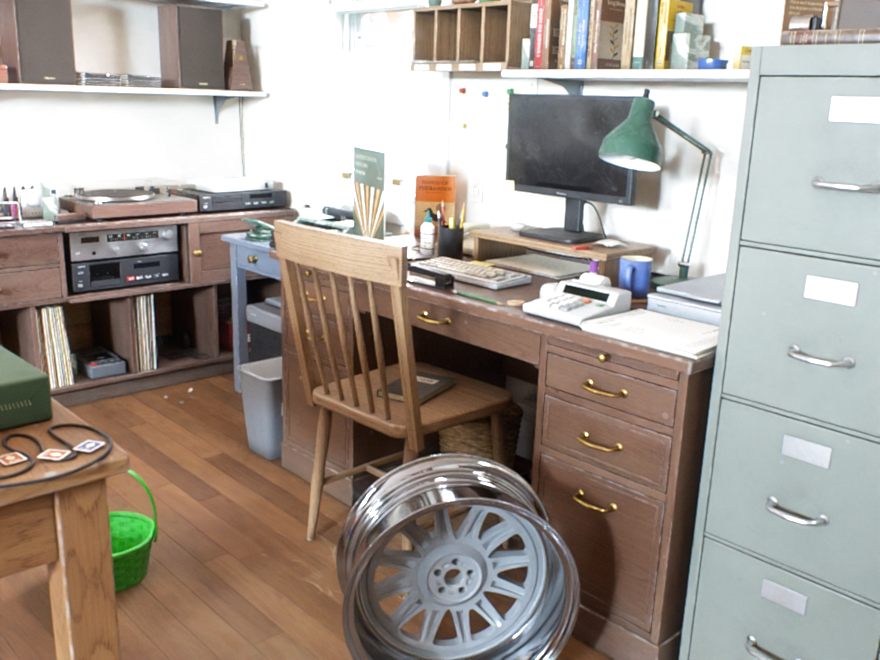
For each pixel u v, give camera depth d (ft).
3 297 10.114
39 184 10.762
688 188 7.919
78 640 3.365
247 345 11.682
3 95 10.980
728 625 5.787
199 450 9.840
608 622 6.328
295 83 12.204
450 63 8.969
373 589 5.832
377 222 8.616
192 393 11.699
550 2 7.815
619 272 7.064
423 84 10.522
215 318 12.128
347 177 11.684
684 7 7.141
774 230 5.124
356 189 9.190
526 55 8.263
